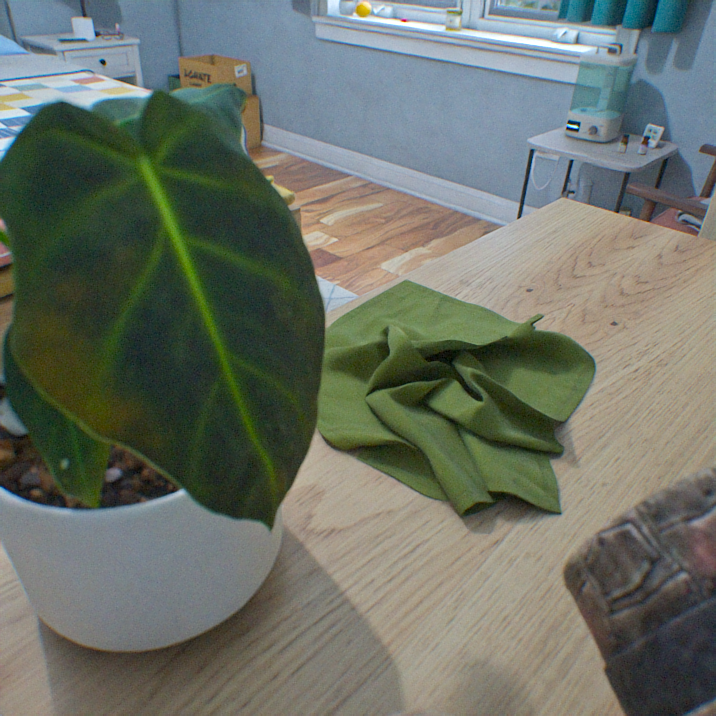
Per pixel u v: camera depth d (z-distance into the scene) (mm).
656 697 224
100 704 307
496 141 2972
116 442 232
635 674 232
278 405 273
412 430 445
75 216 206
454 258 750
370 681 321
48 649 329
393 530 403
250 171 252
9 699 307
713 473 239
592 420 504
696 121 2364
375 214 3169
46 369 210
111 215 210
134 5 4015
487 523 411
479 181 3124
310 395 295
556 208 903
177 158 225
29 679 316
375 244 2861
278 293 265
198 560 291
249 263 251
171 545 277
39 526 260
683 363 578
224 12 3914
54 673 319
